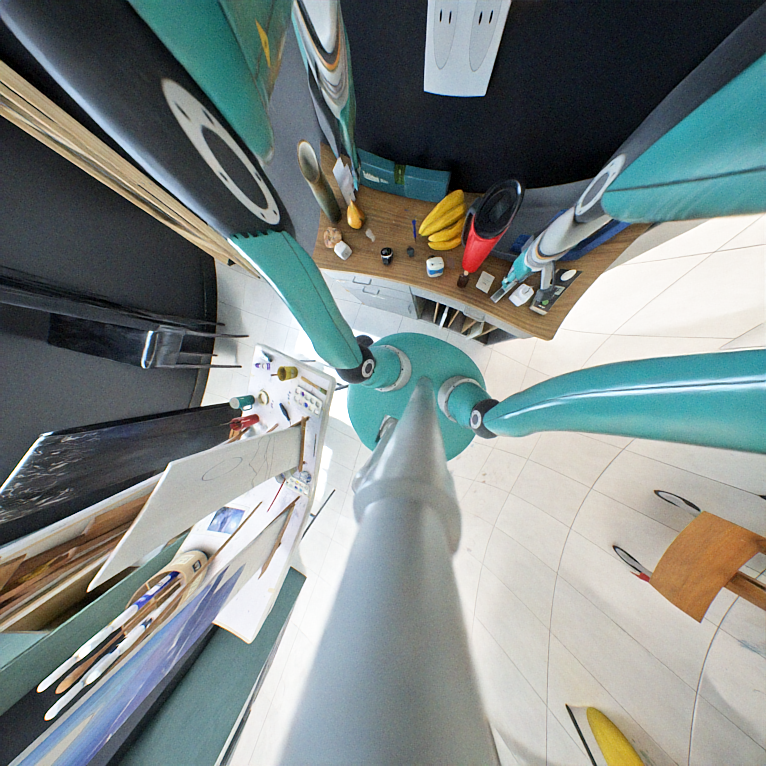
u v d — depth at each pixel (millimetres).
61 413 1684
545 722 1636
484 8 411
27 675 1617
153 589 1095
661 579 1284
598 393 176
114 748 1558
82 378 1652
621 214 218
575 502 1408
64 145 1220
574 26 412
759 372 143
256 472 695
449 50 436
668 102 215
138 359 1462
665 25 415
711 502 1303
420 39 449
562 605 1523
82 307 1275
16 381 1563
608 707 1545
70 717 681
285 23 216
